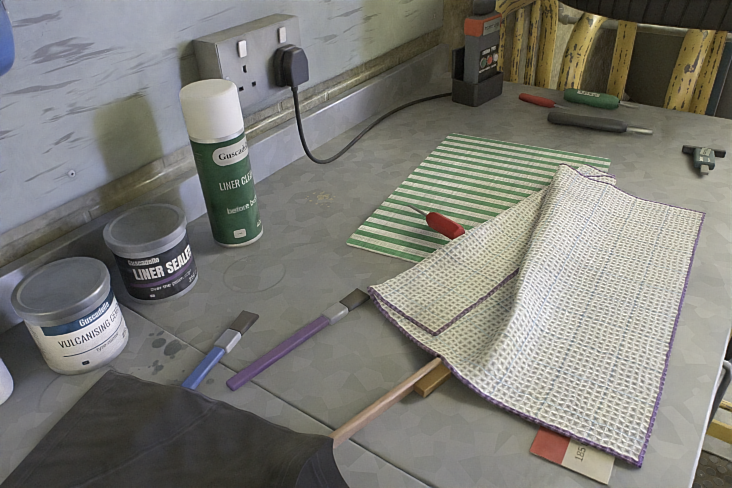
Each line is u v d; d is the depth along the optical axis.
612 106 0.994
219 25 0.702
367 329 0.566
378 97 1.035
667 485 0.410
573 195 0.726
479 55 1.005
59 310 0.486
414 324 0.564
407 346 0.543
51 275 0.532
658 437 0.444
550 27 1.596
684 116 0.970
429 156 0.881
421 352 0.536
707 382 0.487
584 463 0.428
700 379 0.491
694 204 0.731
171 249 0.591
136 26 0.611
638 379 0.489
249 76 0.713
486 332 0.549
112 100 0.615
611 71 1.563
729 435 1.352
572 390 0.483
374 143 0.936
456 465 0.434
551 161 0.847
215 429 0.470
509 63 1.557
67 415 0.488
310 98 0.914
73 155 0.597
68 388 0.518
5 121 0.531
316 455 0.432
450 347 0.534
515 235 0.677
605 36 2.323
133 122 0.644
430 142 0.928
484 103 1.062
